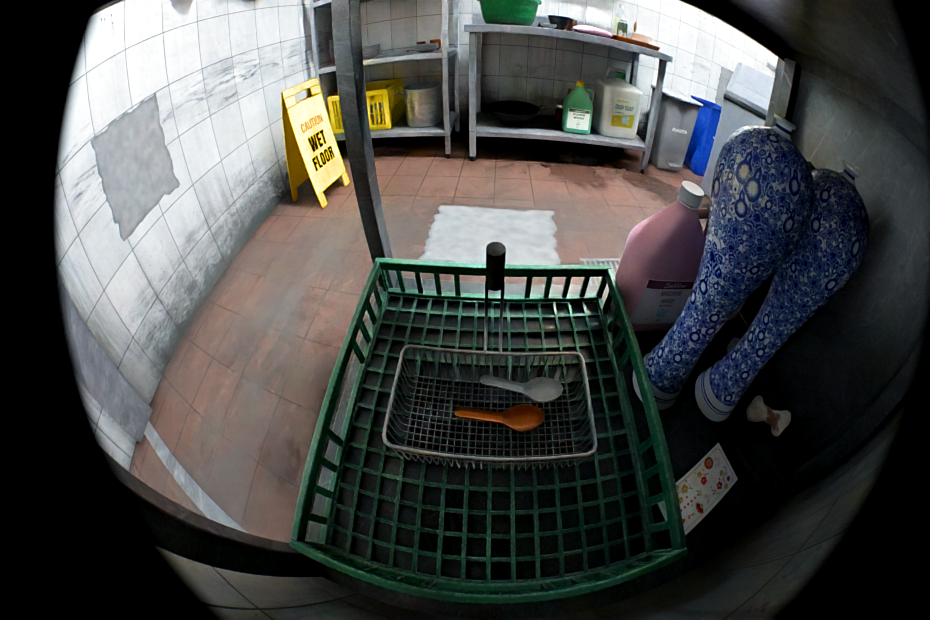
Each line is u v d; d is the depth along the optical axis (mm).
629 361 478
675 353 354
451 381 441
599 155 1863
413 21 1633
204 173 710
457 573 206
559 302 586
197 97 599
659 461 259
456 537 250
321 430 270
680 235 424
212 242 776
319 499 249
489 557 223
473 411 364
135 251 330
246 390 512
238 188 947
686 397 398
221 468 300
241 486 298
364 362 441
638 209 1344
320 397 574
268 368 592
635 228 507
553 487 305
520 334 531
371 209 503
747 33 330
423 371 445
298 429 487
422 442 362
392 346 496
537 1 1268
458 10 1578
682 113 1542
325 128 1261
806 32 182
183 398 374
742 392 307
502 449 351
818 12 109
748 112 1083
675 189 1553
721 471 265
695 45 1574
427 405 413
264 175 1144
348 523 234
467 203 1325
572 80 1834
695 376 429
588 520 265
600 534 244
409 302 584
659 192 1504
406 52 1600
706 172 1468
